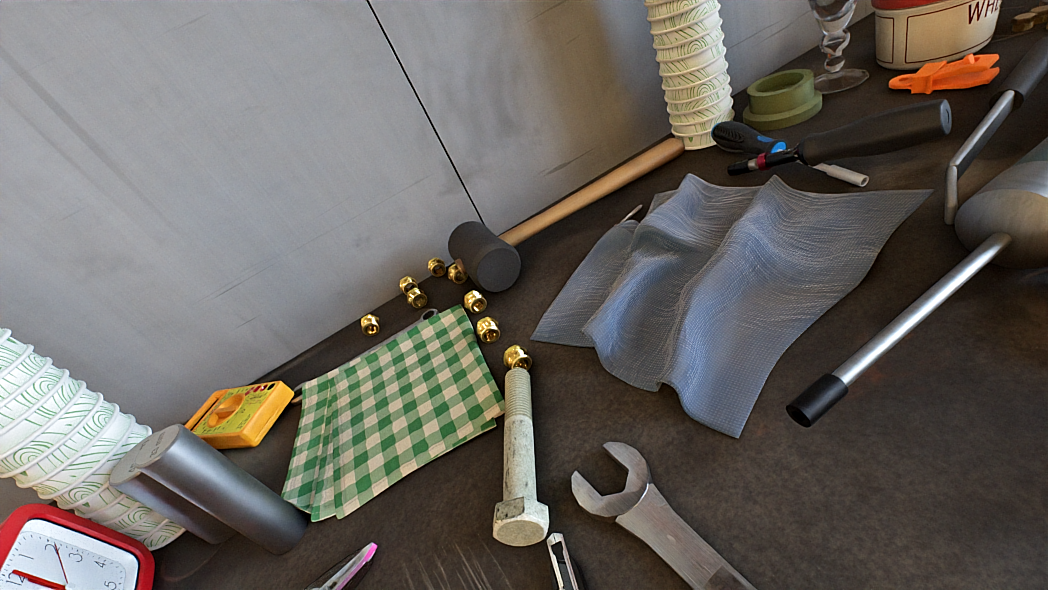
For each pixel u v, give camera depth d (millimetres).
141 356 549
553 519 294
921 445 245
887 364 286
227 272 546
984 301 292
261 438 474
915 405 262
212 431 484
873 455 251
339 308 618
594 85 622
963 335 281
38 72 416
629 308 402
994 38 525
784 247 391
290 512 360
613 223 542
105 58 429
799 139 523
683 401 309
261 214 534
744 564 236
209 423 501
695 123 579
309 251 572
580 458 320
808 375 301
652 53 634
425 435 389
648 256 446
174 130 471
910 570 209
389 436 406
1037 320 271
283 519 352
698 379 320
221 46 457
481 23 537
